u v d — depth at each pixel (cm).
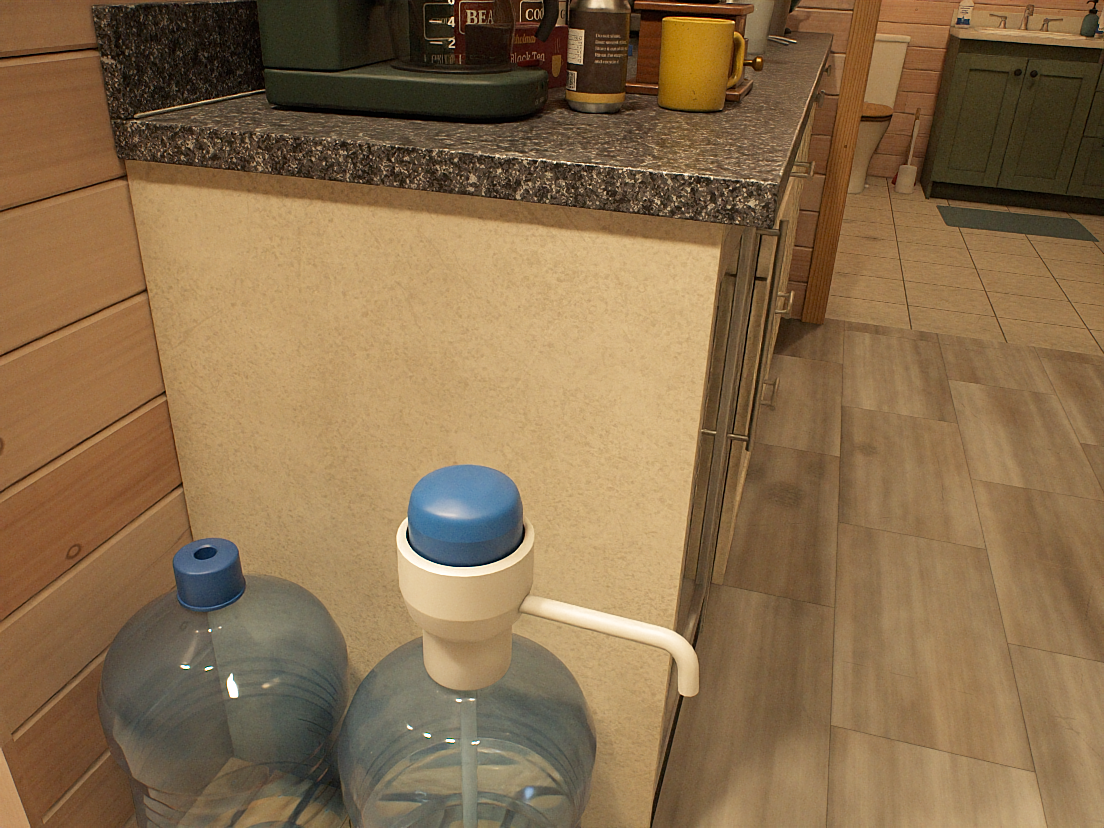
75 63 78.8
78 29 78.4
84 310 84.8
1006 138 453.3
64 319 82.6
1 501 79.1
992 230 423.9
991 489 206.5
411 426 90.0
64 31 77.0
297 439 95.2
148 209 87.9
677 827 121.8
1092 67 428.8
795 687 146.7
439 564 70.3
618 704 98.4
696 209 71.2
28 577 83.4
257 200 83.8
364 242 82.4
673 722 126.1
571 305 79.1
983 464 217.1
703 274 74.4
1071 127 442.6
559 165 72.9
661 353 78.6
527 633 97.7
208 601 84.1
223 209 85.3
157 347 95.6
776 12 218.9
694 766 131.3
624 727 99.6
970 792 128.6
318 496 97.9
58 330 82.8
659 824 122.1
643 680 95.8
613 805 105.8
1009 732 139.3
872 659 153.4
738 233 93.0
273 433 95.8
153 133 82.7
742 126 92.7
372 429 91.6
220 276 88.8
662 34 99.0
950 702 144.8
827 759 133.3
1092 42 423.0
